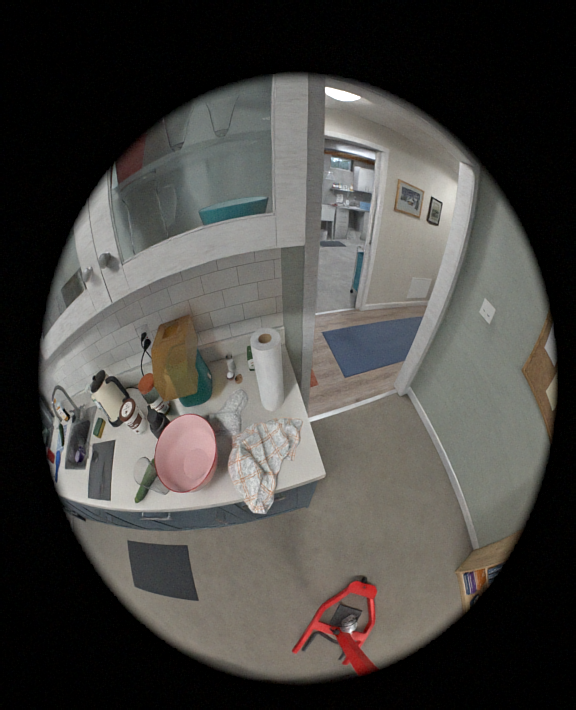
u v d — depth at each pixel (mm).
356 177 4068
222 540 1164
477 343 1010
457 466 1298
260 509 559
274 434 689
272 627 777
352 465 1541
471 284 941
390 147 1211
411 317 2821
